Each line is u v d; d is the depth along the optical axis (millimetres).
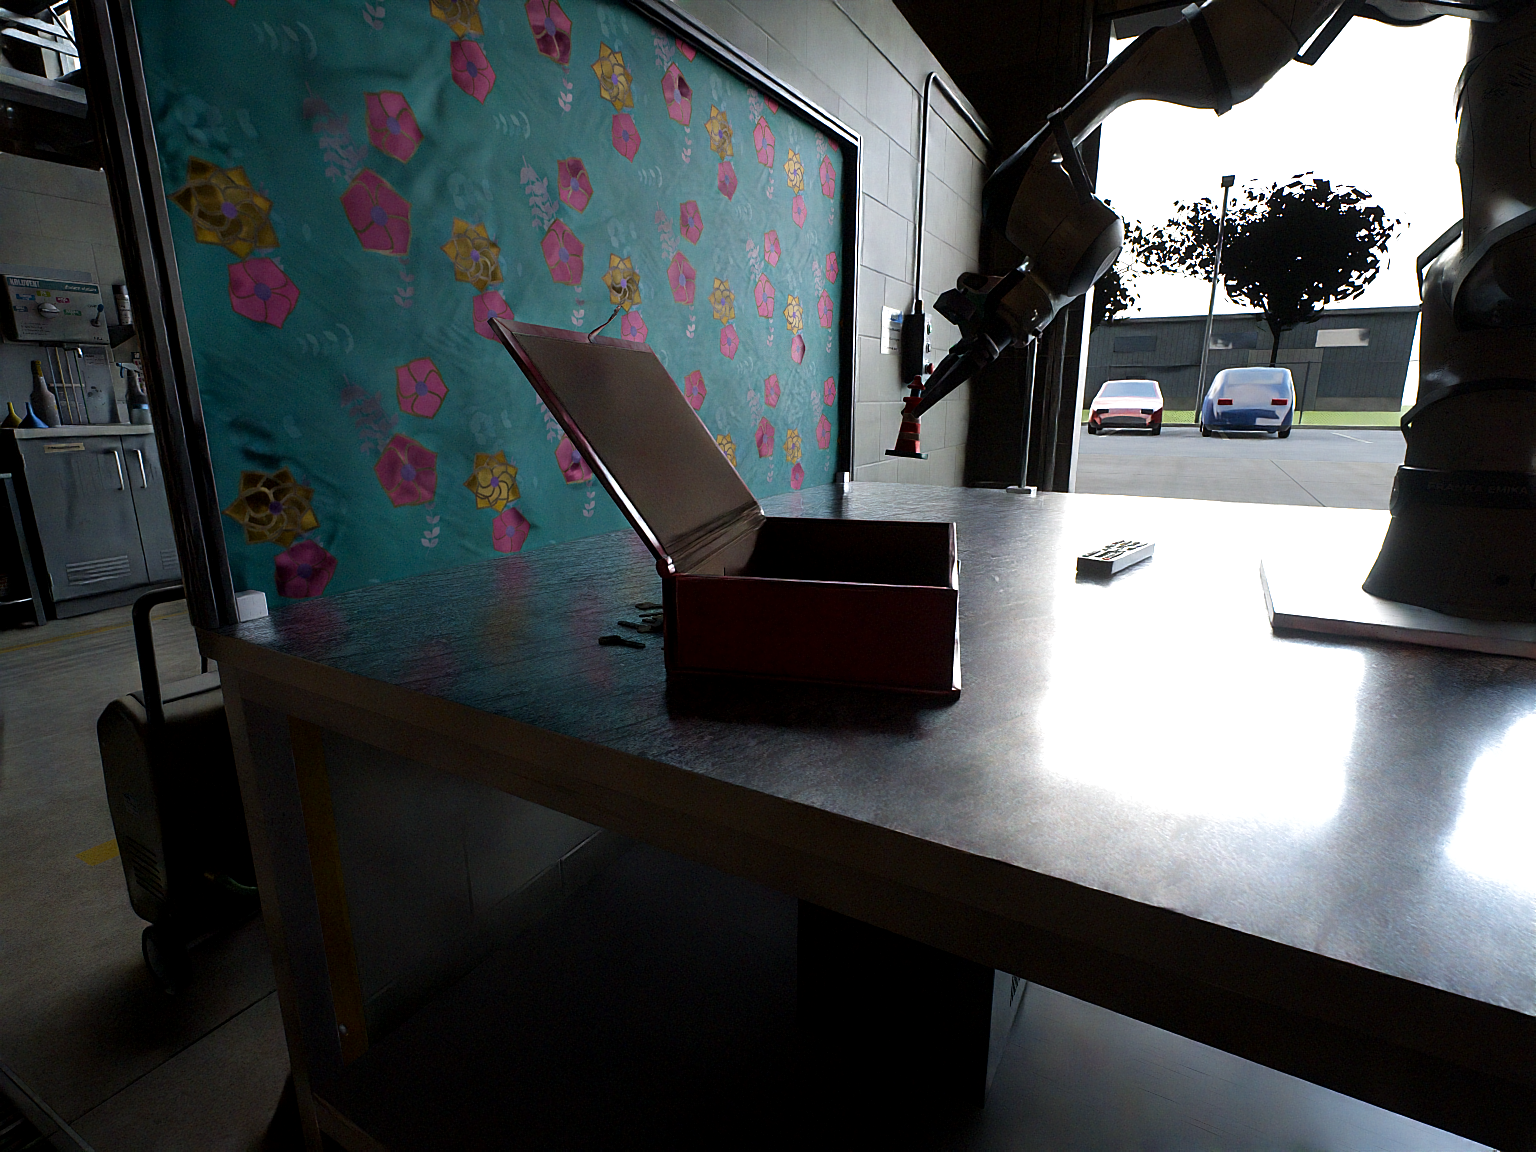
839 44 2044
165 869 1345
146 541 3885
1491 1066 303
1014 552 1158
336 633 768
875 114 2301
